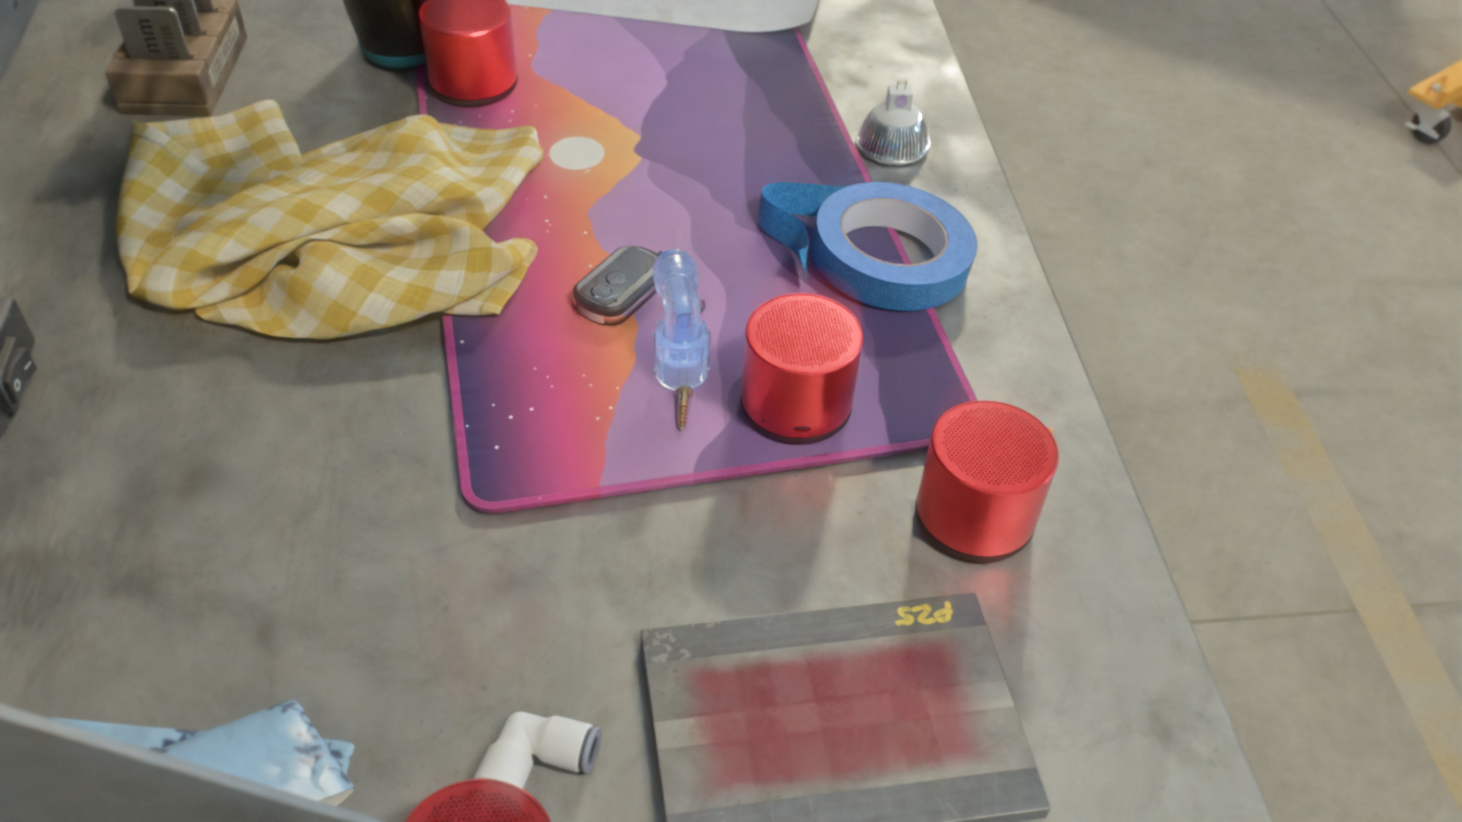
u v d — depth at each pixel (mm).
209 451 666
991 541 614
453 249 734
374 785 544
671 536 637
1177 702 582
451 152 806
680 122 866
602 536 635
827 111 880
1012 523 606
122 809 273
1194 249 2204
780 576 622
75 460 659
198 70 841
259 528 633
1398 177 2362
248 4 962
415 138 787
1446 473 1874
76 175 817
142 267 744
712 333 728
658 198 810
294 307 719
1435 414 1955
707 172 830
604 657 589
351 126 861
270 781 511
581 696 575
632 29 943
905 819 529
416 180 751
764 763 544
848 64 930
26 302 737
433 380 704
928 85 914
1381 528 1801
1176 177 2341
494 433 672
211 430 675
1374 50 2660
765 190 791
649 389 697
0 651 582
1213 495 1833
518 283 746
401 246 755
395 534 633
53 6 953
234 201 758
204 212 773
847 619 595
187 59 851
